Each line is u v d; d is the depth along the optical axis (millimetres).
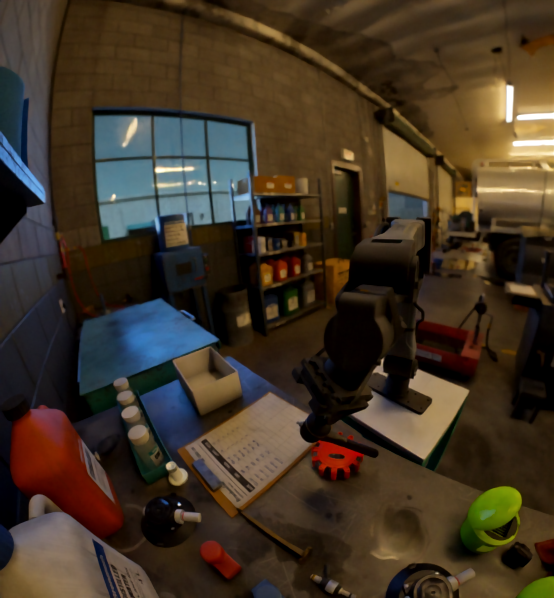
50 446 214
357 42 2646
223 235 2836
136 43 1478
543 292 1334
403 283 247
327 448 445
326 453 433
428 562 208
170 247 2101
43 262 981
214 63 2154
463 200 11798
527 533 180
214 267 2832
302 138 3411
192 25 1776
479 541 187
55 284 1209
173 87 1948
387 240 297
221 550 223
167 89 1913
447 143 7456
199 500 357
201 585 201
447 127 5983
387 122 4663
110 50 1338
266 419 574
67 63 1112
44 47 599
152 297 2355
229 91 2410
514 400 1347
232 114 2532
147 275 2280
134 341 973
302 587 207
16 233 597
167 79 1873
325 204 4057
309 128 3471
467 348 1786
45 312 844
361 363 203
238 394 662
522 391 1177
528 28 1295
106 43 1275
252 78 2564
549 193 3240
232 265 3005
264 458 458
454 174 11013
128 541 248
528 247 2621
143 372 752
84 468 256
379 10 1883
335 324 218
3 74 130
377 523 297
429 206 8359
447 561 199
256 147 2890
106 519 246
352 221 5004
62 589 60
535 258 2574
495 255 4526
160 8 1431
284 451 475
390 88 4096
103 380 681
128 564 175
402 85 3916
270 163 3100
